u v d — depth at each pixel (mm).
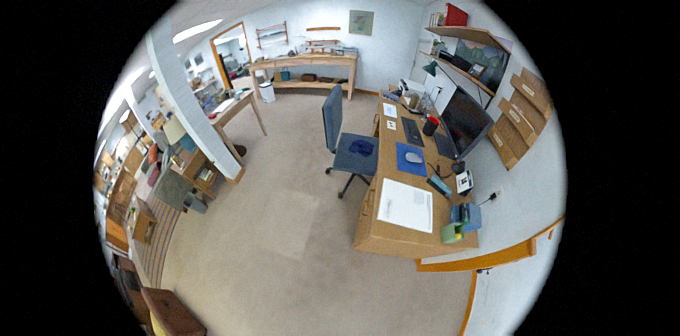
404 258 1072
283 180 1523
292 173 1572
